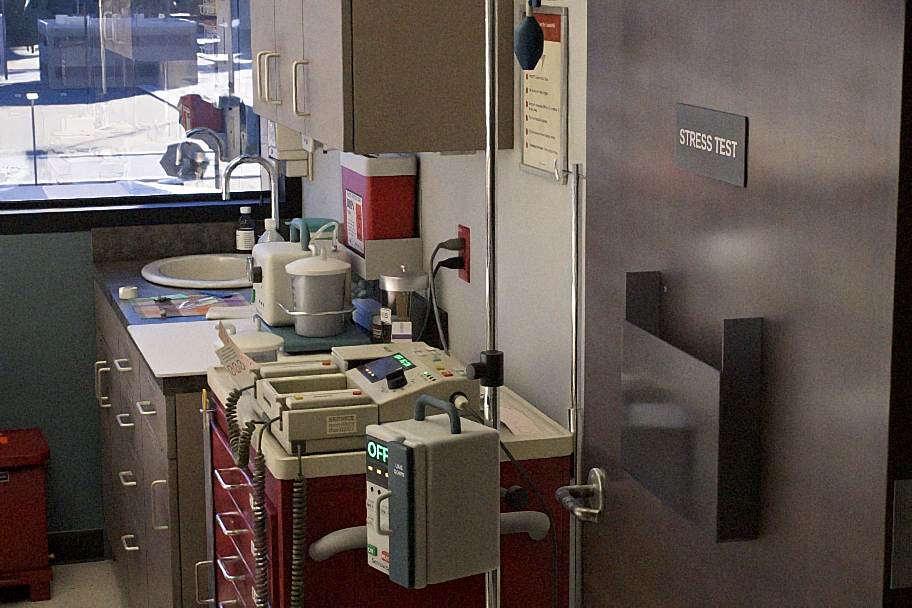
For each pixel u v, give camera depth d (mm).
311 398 3077
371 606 3090
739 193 2119
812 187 1931
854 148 1833
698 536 2300
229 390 3474
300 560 3008
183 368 3911
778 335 2034
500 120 3498
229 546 3492
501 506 3125
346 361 3397
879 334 1801
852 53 1827
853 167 1837
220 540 3599
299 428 3026
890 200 1766
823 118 1898
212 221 5425
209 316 4456
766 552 2096
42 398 5378
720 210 2177
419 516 2686
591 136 2626
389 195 4163
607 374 2611
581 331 3137
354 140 3425
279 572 3060
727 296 2170
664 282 2371
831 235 1893
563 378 3316
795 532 2017
